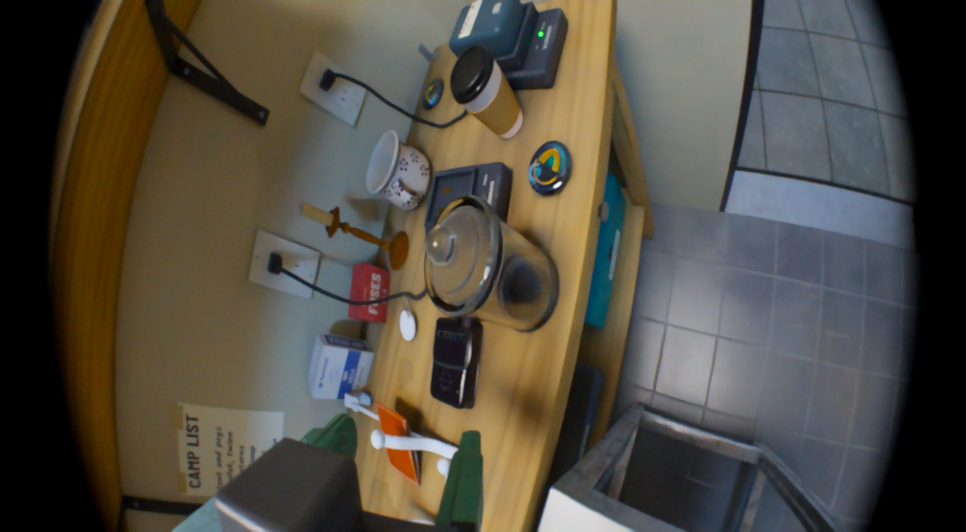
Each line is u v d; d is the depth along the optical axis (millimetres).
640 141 741
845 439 396
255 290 381
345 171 492
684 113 568
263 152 370
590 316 688
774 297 676
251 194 363
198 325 305
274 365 411
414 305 456
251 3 305
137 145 187
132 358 213
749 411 661
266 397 399
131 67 123
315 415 477
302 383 455
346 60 458
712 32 363
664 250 967
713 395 755
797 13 656
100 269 137
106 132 109
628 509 269
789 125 693
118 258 184
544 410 293
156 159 234
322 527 53
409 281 476
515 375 323
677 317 892
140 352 224
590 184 314
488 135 432
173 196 263
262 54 340
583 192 318
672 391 849
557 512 281
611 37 340
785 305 645
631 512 264
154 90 194
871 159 435
